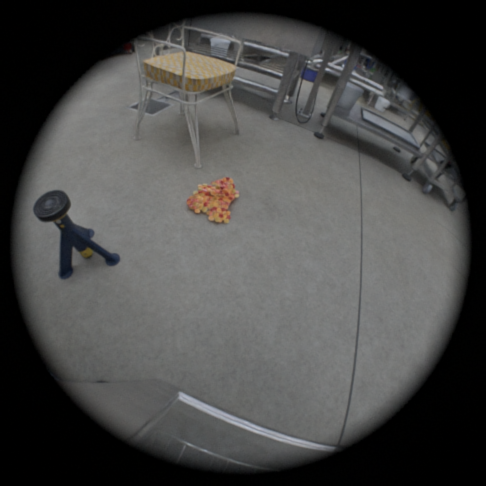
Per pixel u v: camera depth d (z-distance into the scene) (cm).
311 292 86.2
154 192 101.8
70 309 64.2
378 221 123.5
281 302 81.2
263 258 91.5
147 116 144.5
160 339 65.6
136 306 70.0
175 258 83.5
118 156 112.9
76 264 73.5
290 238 101.2
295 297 83.6
